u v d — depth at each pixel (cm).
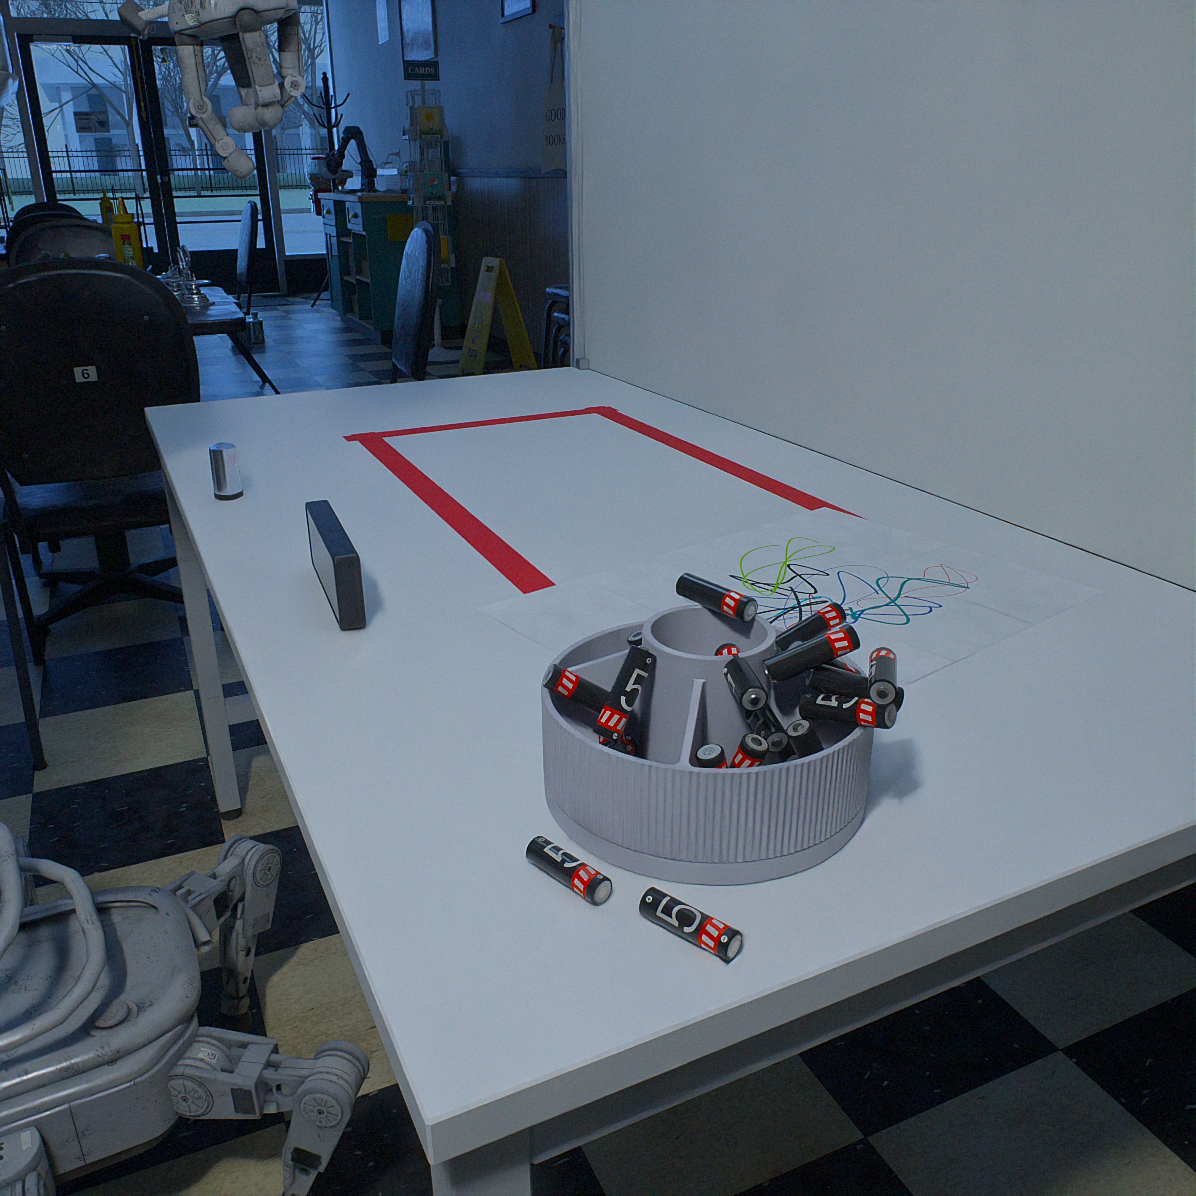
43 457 182.8
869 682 50.9
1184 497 84.9
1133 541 90.0
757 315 134.4
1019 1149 118.2
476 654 75.6
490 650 76.2
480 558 94.2
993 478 103.1
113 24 829.2
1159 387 85.2
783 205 125.6
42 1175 90.1
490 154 589.1
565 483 116.3
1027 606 82.7
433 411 151.4
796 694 55.1
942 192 102.7
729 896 50.3
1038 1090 125.8
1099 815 56.2
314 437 137.4
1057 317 93.1
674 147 145.2
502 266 537.9
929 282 106.3
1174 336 83.3
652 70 146.9
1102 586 86.7
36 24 808.4
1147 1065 129.1
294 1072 98.8
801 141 120.5
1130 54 82.4
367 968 46.0
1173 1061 129.6
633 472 120.2
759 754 50.4
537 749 63.2
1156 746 62.8
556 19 477.9
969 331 102.7
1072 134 88.4
